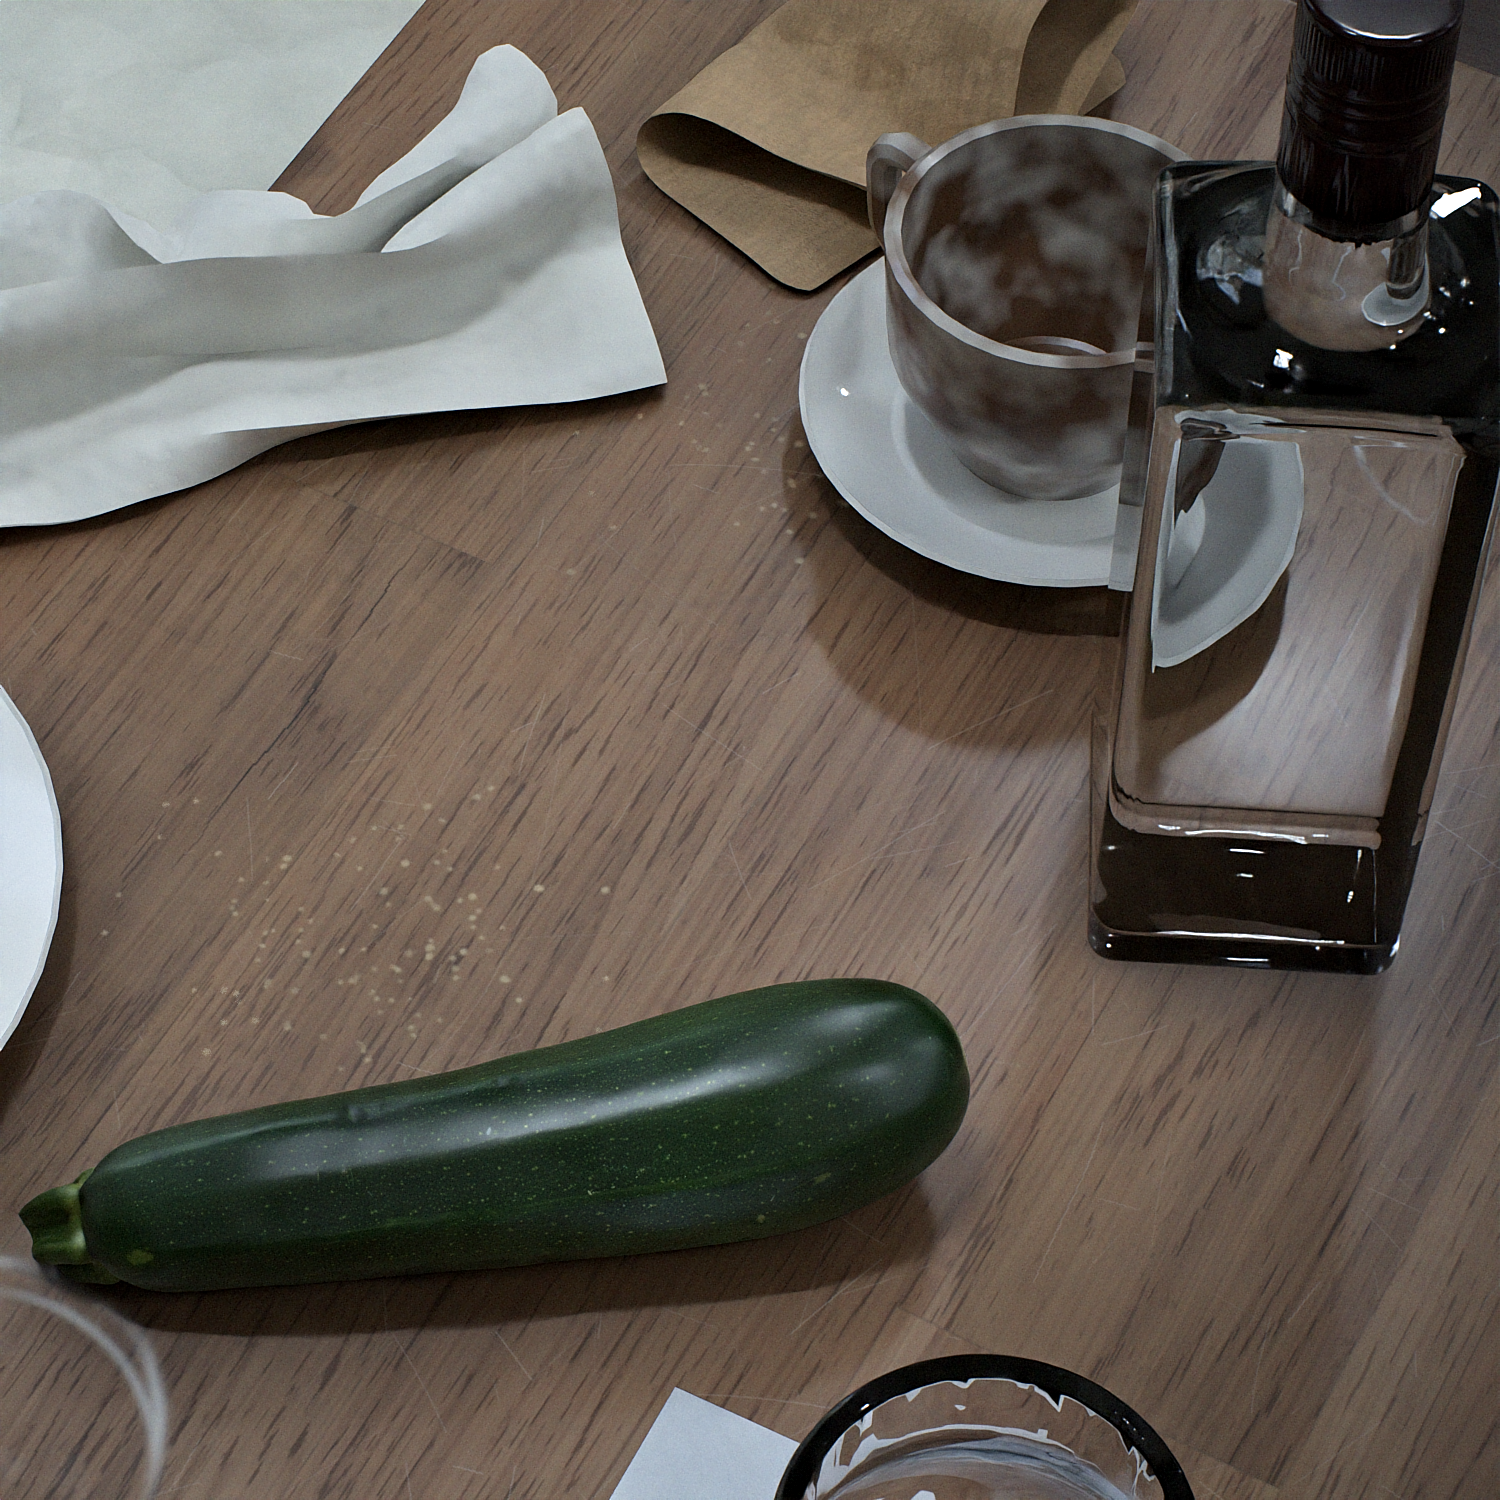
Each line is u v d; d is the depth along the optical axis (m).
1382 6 0.654
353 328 0.969
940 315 0.869
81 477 0.940
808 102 1.005
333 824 0.881
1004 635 0.904
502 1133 0.775
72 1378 0.797
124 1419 0.791
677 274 0.982
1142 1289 0.795
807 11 1.016
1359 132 0.666
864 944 0.853
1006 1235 0.805
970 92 0.982
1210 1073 0.826
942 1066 0.780
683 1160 0.773
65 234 0.957
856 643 0.905
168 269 0.935
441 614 0.917
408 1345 0.798
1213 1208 0.806
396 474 0.946
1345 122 0.666
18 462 0.949
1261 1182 0.809
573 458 0.946
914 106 0.995
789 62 1.016
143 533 0.939
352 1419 0.788
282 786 0.889
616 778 0.885
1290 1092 0.822
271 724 0.900
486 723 0.897
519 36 1.042
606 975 0.851
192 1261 0.783
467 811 0.881
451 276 0.970
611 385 0.950
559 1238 0.781
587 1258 0.808
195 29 1.051
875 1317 0.795
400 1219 0.776
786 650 0.905
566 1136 0.773
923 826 0.871
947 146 0.904
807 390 0.932
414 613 0.918
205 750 0.896
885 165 0.923
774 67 1.013
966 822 0.871
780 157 1.000
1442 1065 0.824
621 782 0.884
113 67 1.043
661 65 1.032
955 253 0.930
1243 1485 0.766
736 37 1.037
